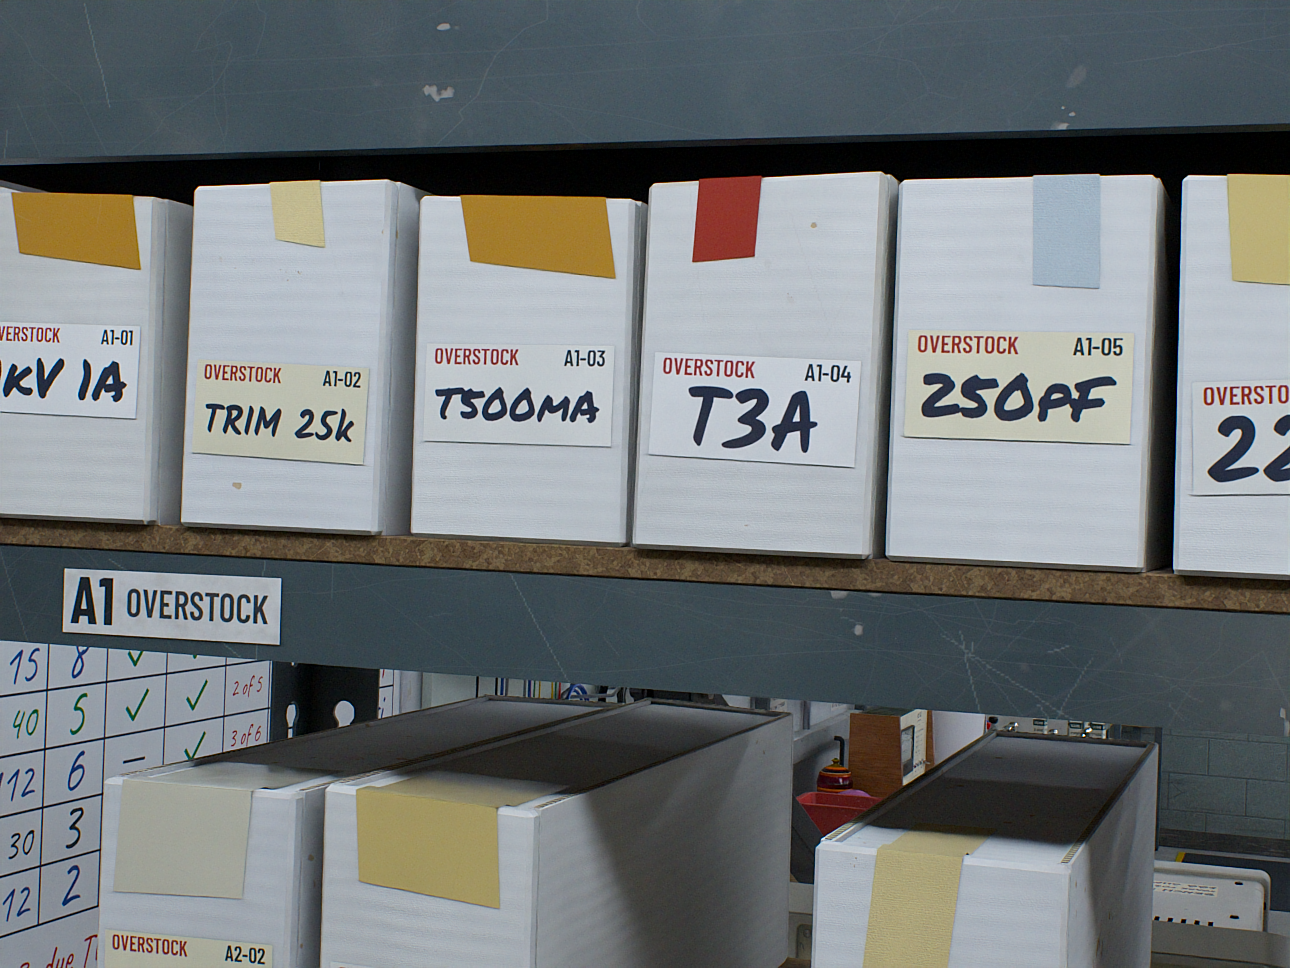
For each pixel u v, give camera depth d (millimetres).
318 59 603
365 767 667
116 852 616
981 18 532
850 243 540
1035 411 524
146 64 624
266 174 879
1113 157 812
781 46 552
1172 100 514
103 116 629
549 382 574
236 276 608
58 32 636
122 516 620
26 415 633
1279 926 8506
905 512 536
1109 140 812
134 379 619
